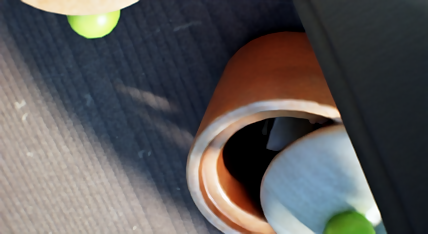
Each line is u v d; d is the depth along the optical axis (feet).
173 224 1.084
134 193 1.057
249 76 0.820
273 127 0.845
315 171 0.771
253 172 0.901
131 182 1.047
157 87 0.958
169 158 1.019
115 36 0.922
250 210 0.876
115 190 1.057
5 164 1.046
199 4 0.890
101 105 0.979
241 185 0.882
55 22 0.917
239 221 0.877
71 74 0.956
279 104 0.769
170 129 0.992
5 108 0.993
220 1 0.886
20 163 1.043
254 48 0.873
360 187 0.765
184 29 0.910
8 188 1.070
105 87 0.964
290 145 0.784
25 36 0.930
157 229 1.092
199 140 0.804
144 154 1.018
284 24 0.897
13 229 1.114
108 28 0.797
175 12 0.898
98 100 0.975
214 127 0.792
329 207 0.777
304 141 0.776
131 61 0.940
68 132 1.007
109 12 0.788
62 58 0.944
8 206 1.089
